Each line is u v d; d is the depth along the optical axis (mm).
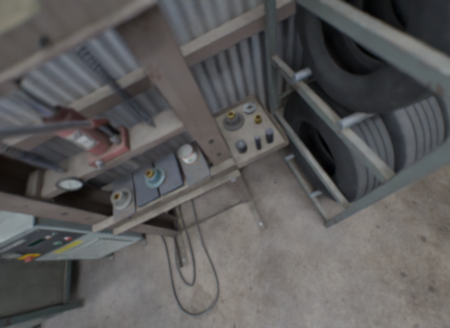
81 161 686
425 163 441
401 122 804
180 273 1522
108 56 860
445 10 321
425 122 797
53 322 1623
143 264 1646
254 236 1516
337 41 768
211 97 1268
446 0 314
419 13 357
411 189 1384
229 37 895
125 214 892
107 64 896
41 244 1087
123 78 939
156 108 1176
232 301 1360
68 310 1523
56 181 621
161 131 649
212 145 762
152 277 1578
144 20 359
